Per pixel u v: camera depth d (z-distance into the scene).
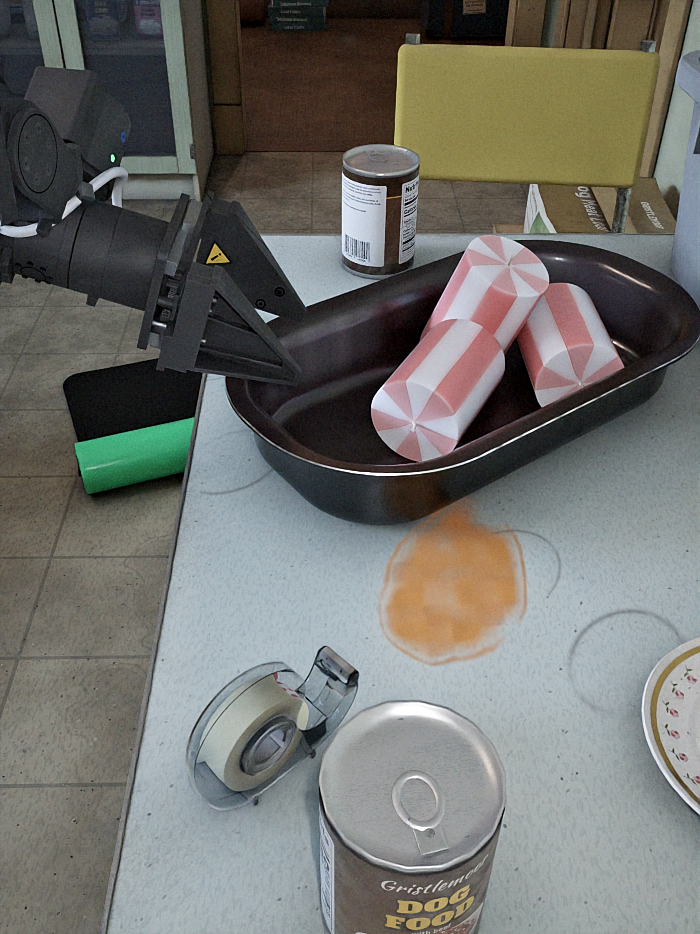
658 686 0.511
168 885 0.437
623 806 0.471
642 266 0.788
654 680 0.513
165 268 0.568
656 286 0.766
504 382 0.767
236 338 0.602
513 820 0.464
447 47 1.289
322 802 0.358
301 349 0.715
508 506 0.651
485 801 0.357
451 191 2.967
